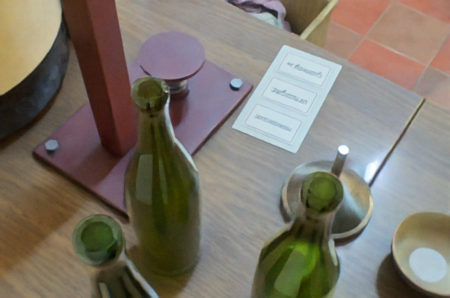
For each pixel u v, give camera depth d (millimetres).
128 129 722
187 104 808
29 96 750
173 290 658
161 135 774
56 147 751
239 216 717
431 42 1801
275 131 796
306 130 799
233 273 672
